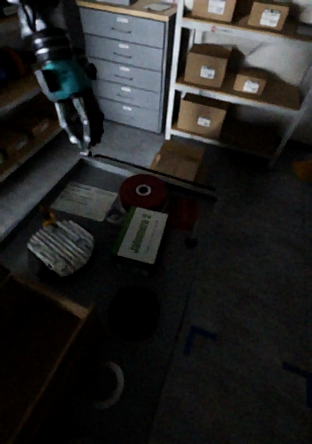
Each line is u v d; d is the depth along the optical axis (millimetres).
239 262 1474
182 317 447
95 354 402
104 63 1889
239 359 1143
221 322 1244
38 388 366
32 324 421
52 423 331
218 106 1903
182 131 2107
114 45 1759
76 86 365
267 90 1827
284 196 1870
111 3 1641
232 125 2227
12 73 1651
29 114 1978
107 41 1755
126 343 416
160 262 518
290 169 2090
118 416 355
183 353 1142
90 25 1713
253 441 964
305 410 1038
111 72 1925
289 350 1182
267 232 1635
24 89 1624
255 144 2054
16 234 533
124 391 374
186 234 569
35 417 250
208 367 1114
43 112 2047
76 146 2096
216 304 1301
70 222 529
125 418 354
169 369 375
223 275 1412
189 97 1968
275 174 2033
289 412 1030
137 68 1827
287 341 1207
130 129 2320
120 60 1827
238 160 2122
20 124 1879
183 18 1491
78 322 428
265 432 984
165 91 1963
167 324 439
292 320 1274
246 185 1921
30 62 1712
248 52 1870
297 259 1515
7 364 383
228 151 2197
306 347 1196
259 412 1023
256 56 1871
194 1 1481
